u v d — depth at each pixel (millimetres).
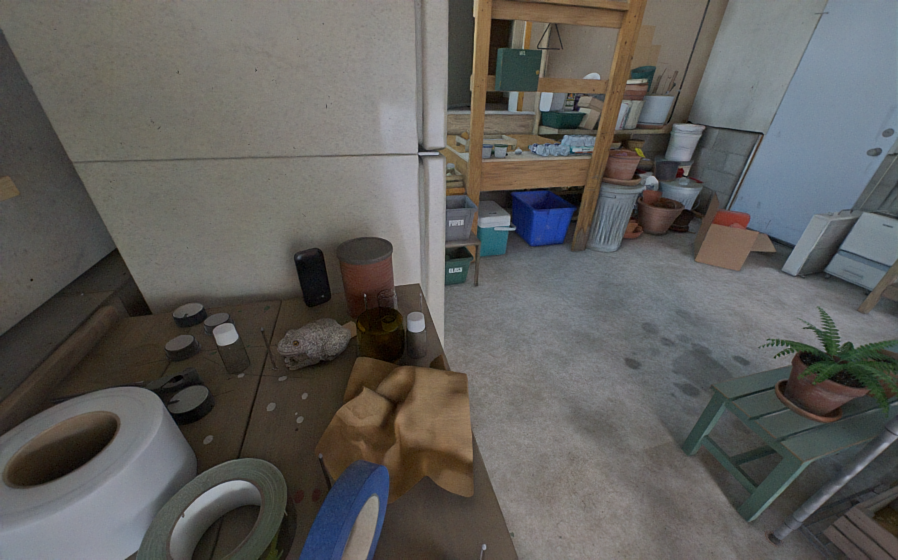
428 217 807
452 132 3399
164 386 505
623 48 2295
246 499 384
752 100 3446
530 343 1985
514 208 3361
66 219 723
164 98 569
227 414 493
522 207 3171
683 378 1782
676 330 2129
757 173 3466
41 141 686
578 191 3697
